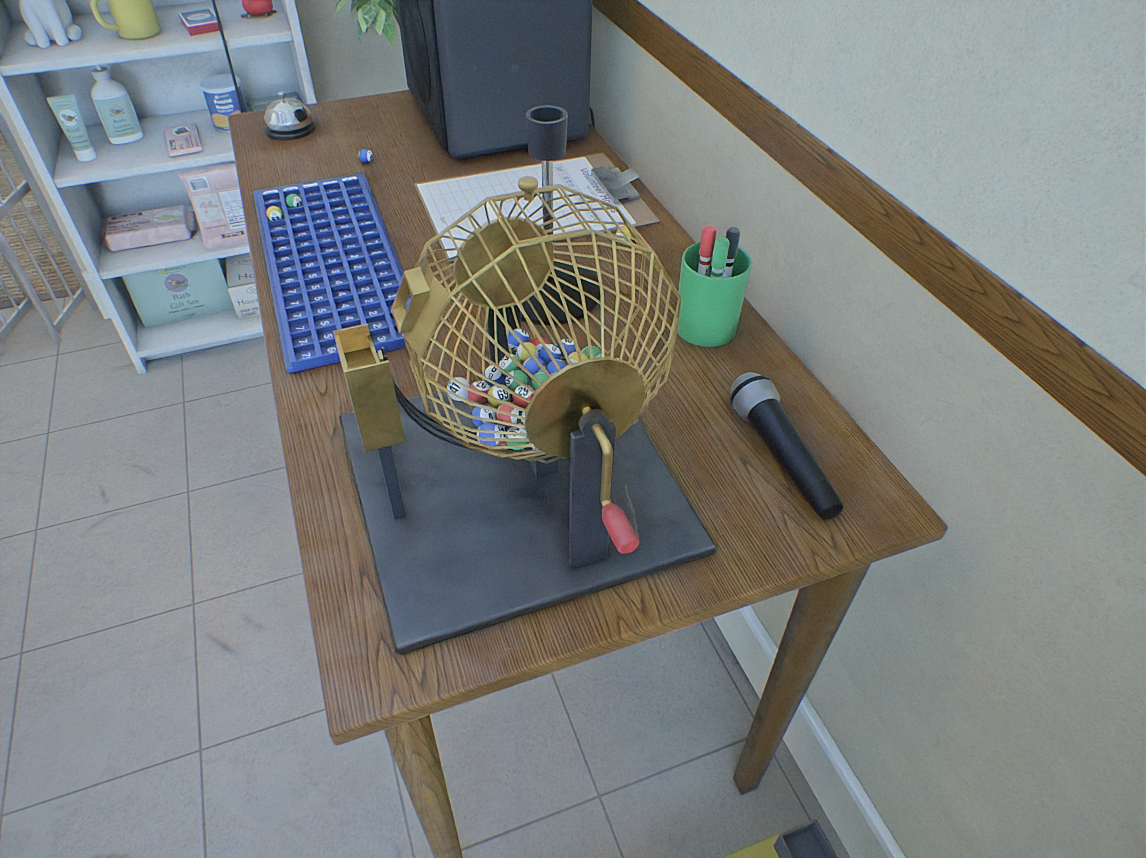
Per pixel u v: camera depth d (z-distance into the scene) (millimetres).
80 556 1639
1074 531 703
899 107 776
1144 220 578
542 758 1349
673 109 1215
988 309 726
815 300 987
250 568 1619
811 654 979
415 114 1426
